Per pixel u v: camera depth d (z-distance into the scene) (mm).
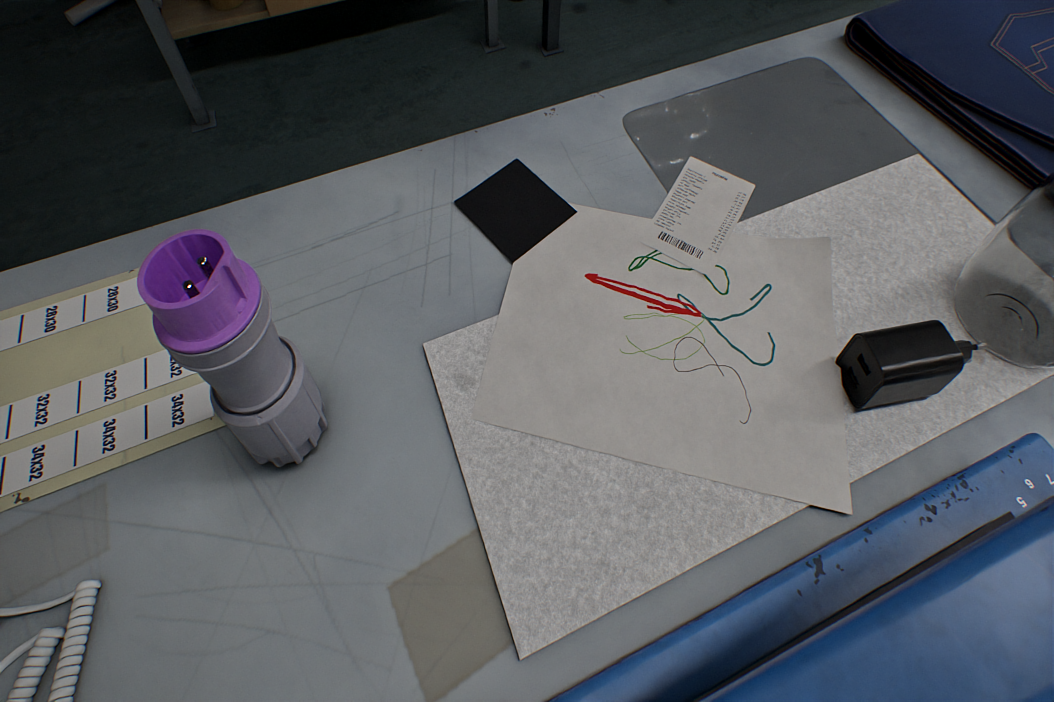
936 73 594
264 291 313
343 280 488
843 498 385
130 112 1889
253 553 371
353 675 335
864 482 395
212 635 346
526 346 448
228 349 292
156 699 329
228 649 342
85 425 416
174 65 1696
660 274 486
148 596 357
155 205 1667
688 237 507
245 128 1847
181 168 1749
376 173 556
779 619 299
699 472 395
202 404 425
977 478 339
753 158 567
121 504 387
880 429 412
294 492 392
